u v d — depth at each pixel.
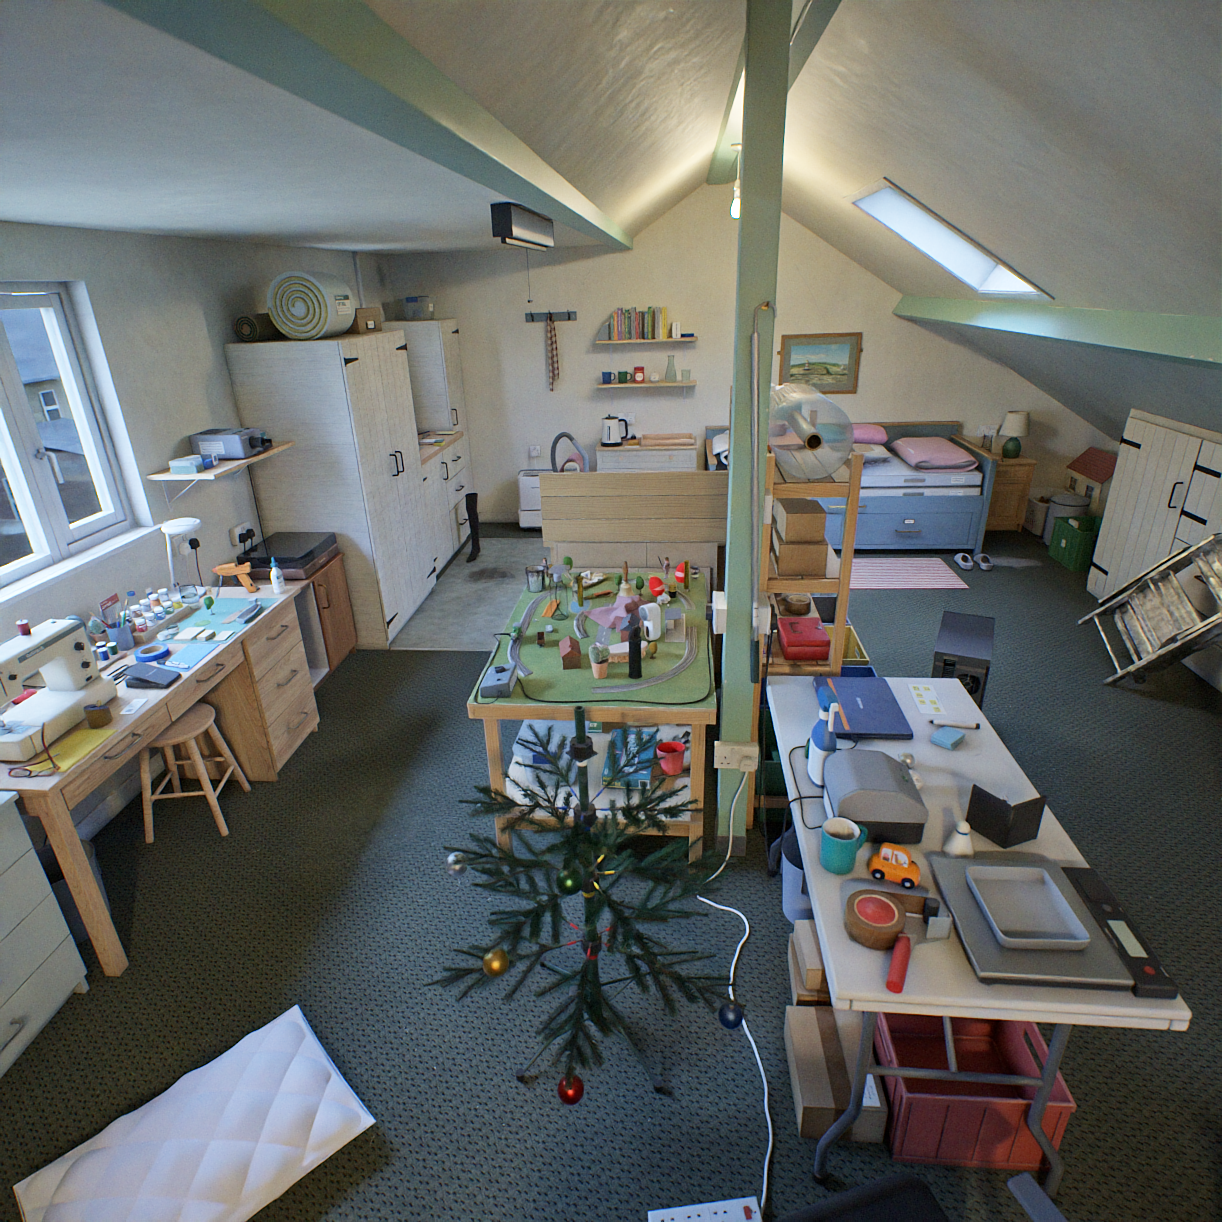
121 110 1.162
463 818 3.017
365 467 4.083
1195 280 2.234
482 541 6.309
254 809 3.120
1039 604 4.710
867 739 2.111
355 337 3.987
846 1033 1.970
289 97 1.125
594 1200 1.738
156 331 3.358
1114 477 4.554
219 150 1.506
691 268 5.816
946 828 1.761
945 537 5.520
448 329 5.919
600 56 1.549
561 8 1.218
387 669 4.237
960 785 1.906
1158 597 3.690
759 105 1.835
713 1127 1.878
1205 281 2.198
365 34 0.855
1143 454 4.273
